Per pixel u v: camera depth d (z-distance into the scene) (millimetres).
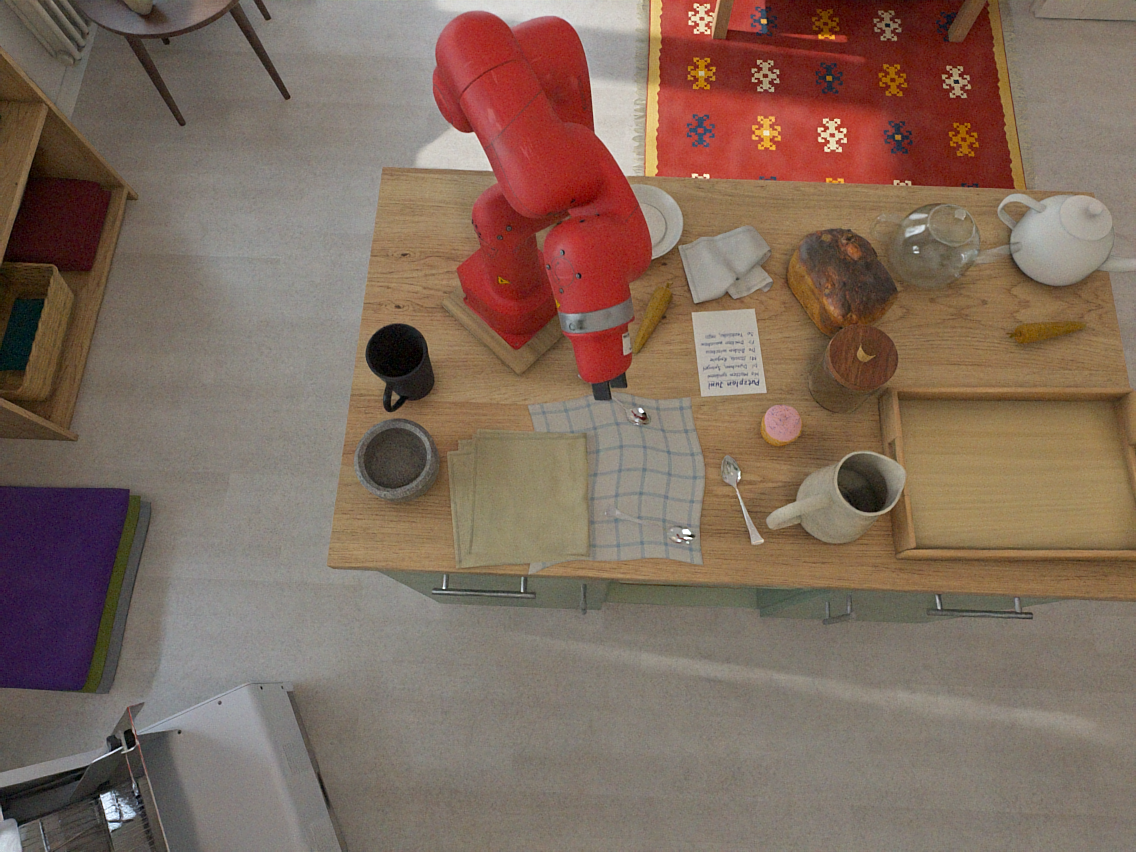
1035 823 1842
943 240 1170
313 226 2331
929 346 1235
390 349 1159
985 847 1826
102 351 2206
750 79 2494
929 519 1142
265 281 2275
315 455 2114
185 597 1998
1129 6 2514
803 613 1757
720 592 1898
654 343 1235
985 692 1931
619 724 1907
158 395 2166
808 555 1133
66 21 2260
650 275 1272
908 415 1191
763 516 1151
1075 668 1949
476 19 705
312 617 1983
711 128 2436
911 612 1634
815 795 1859
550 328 1229
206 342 2215
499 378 1217
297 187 2373
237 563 2025
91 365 2193
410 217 1304
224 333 2224
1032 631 1977
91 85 2486
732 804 1853
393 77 2499
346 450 1180
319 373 2187
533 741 1895
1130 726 1908
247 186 2373
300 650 1958
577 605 1795
